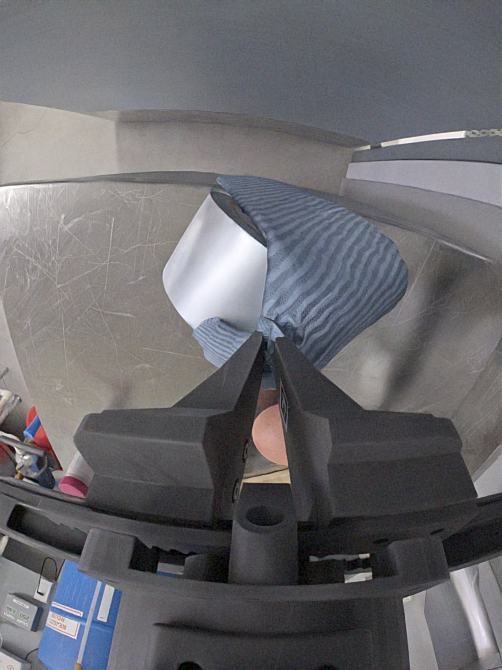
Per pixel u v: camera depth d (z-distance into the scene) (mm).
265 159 880
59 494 62
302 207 162
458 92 192
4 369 1404
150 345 264
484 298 222
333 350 139
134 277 229
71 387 300
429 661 160
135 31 181
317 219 150
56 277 230
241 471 95
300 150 858
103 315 249
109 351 270
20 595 820
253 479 363
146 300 240
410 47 148
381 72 219
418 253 208
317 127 625
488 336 243
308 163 880
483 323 236
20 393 1536
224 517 72
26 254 218
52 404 318
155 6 137
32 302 244
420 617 214
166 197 196
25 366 288
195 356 268
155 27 177
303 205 165
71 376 291
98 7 123
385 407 295
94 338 263
